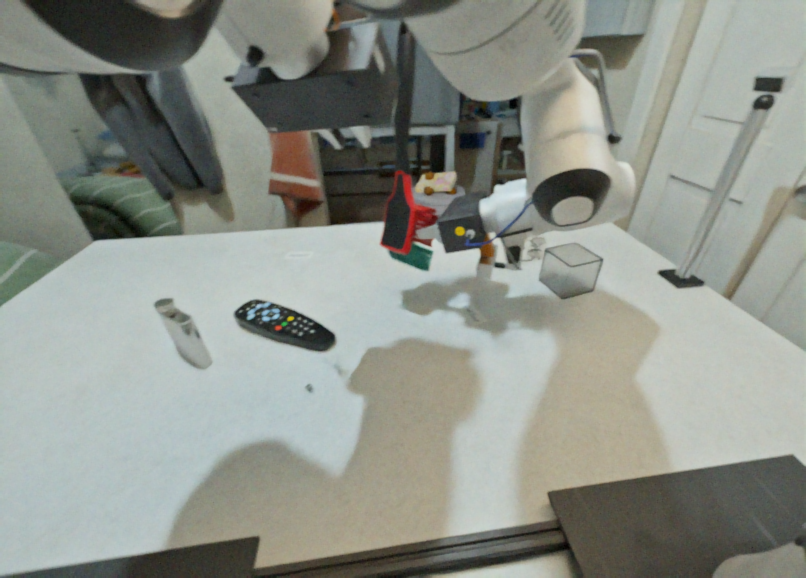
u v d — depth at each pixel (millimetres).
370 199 3440
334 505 371
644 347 566
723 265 806
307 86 291
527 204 452
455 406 474
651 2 884
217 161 1275
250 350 569
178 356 559
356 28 287
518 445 426
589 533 324
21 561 332
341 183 3888
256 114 333
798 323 671
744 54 731
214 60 1147
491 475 396
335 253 848
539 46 209
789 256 675
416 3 93
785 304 694
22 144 1204
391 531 350
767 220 708
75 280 756
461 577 318
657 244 997
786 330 692
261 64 256
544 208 416
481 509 366
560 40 213
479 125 2831
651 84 898
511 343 577
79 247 1418
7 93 1124
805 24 626
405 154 517
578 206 405
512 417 459
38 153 1224
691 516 335
